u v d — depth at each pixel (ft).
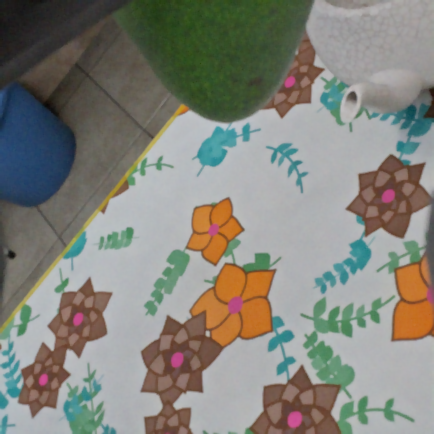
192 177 2.174
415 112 1.858
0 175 6.747
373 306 1.742
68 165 7.093
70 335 2.216
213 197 2.107
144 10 0.746
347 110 1.625
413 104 1.869
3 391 2.284
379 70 1.747
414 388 1.627
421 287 1.696
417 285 1.703
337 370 1.735
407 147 1.837
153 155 2.289
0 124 6.522
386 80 1.722
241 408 1.833
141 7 0.745
